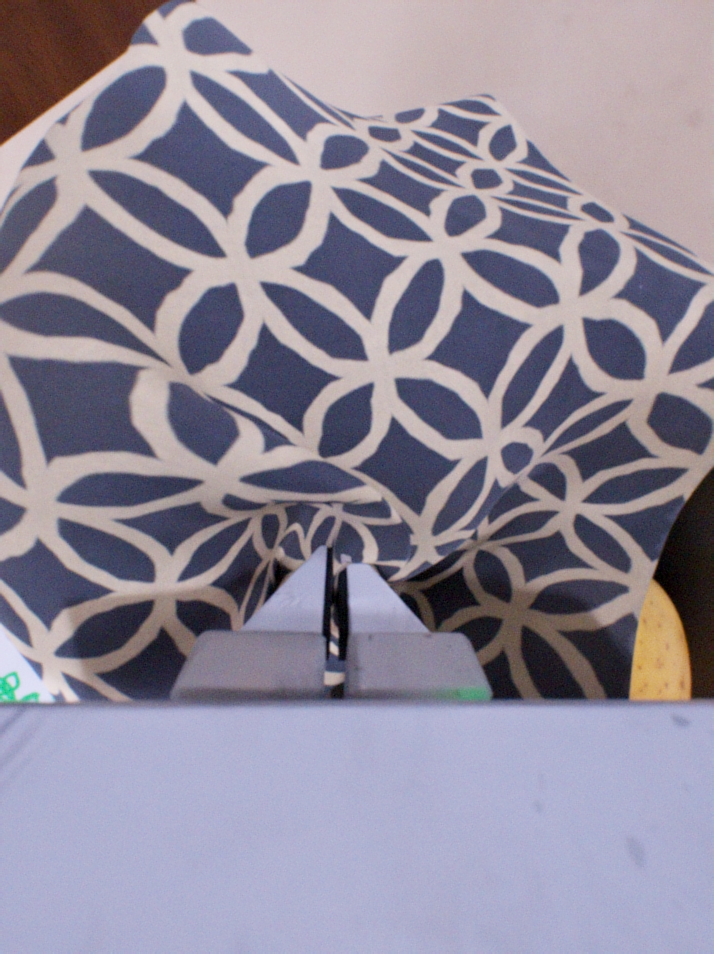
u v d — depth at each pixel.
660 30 0.118
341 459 0.074
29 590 0.063
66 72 0.729
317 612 0.062
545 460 0.098
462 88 0.120
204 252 0.059
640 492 0.094
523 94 0.121
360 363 0.066
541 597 0.085
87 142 0.056
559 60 0.119
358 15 0.117
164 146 0.058
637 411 0.081
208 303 0.061
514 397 0.071
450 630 0.095
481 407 0.069
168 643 0.075
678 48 0.119
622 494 0.096
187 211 0.058
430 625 0.102
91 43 0.722
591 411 0.082
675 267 0.072
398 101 0.121
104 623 0.069
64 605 0.065
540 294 0.067
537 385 0.072
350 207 0.067
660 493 0.091
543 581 0.088
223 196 0.060
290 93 0.073
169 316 0.057
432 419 0.068
